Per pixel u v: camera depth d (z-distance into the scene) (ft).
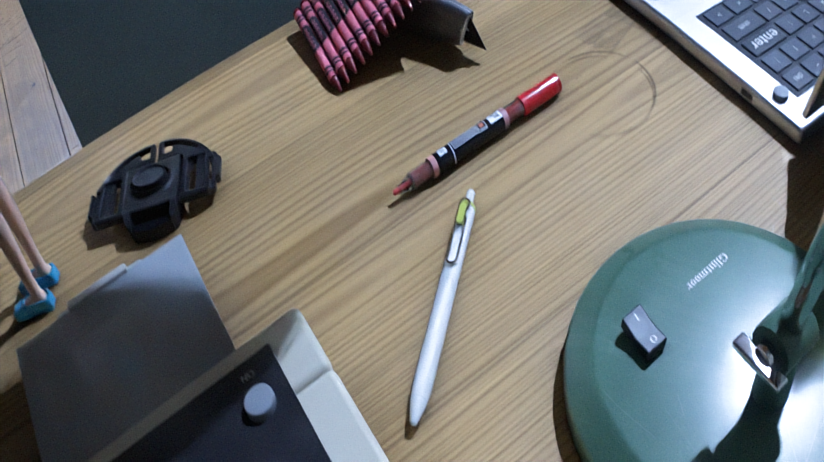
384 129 1.718
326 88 1.829
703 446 1.118
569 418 1.224
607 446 1.151
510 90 1.750
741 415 1.138
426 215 1.552
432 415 1.288
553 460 1.218
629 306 1.278
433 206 1.564
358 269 1.489
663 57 1.768
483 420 1.272
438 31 1.838
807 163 1.531
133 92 5.304
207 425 1.046
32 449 1.322
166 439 1.039
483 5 1.960
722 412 1.145
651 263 1.325
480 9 1.951
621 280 1.312
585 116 1.674
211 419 1.051
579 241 1.472
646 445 1.132
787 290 1.261
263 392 1.052
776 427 1.121
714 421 1.138
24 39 7.168
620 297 1.291
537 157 1.615
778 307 1.065
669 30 1.784
